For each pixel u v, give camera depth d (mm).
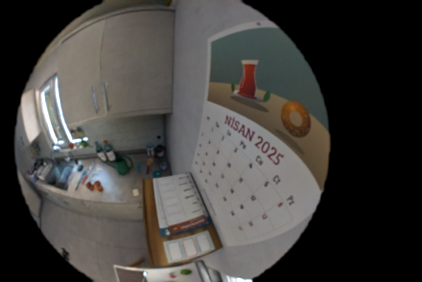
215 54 127
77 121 437
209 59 150
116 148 996
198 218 213
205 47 148
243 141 121
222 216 164
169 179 334
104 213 789
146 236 168
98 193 604
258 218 73
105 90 376
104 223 919
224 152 170
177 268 256
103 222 928
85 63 259
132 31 237
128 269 189
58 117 591
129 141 989
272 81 51
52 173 582
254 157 101
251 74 77
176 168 658
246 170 116
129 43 286
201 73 204
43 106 364
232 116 137
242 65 84
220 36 87
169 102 545
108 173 806
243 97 106
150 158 854
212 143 209
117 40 249
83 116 438
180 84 377
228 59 104
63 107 338
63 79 233
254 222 77
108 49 268
